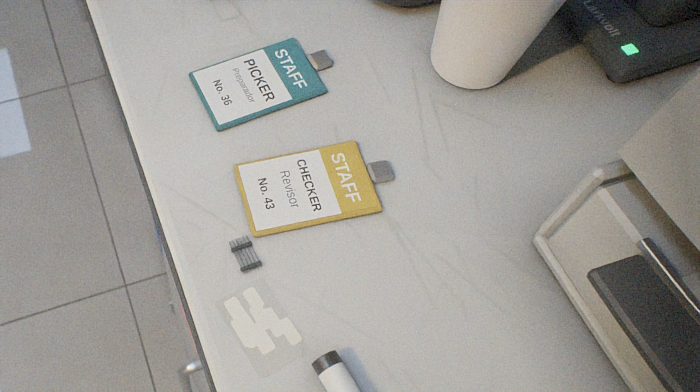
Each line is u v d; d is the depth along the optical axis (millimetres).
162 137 469
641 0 477
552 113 470
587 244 365
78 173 1562
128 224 1492
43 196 1534
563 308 400
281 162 450
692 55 470
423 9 522
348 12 522
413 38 507
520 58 495
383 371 384
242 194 440
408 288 408
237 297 408
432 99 479
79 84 1694
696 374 300
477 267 414
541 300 403
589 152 453
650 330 309
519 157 453
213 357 390
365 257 419
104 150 1592
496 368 383
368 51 502
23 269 1444
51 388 1316
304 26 517
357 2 527
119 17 527
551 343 390
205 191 446
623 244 339
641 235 331
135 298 1404
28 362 1343
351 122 471
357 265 417
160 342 1355
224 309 405
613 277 322
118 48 511
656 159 310
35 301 1407
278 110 478
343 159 450
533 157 452
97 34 524
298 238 427
